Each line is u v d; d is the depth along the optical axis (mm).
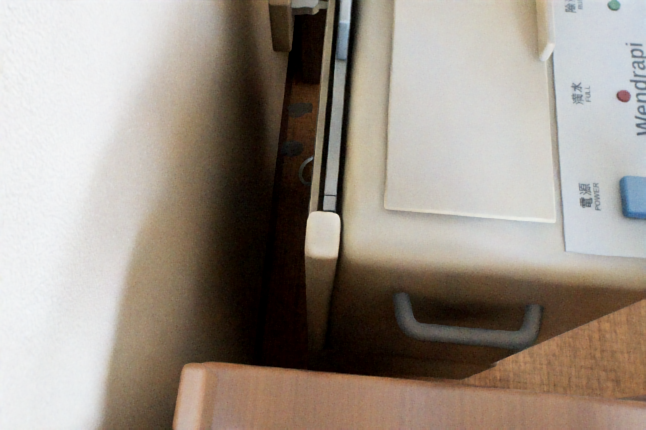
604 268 338
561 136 362
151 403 358
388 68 382
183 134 382
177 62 355
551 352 897
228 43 507
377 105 372
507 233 342
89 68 232
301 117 1038
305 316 916
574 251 337
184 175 393
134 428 328
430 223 345
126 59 270
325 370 888
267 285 933
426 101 364
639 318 915
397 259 343
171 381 403
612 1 395
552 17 366
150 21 300
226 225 569
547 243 340
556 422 275
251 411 277
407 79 370
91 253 248
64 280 224
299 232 964
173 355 402
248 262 753
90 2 228
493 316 439
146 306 332
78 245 234
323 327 547
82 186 234
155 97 317
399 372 809
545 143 354
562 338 904
